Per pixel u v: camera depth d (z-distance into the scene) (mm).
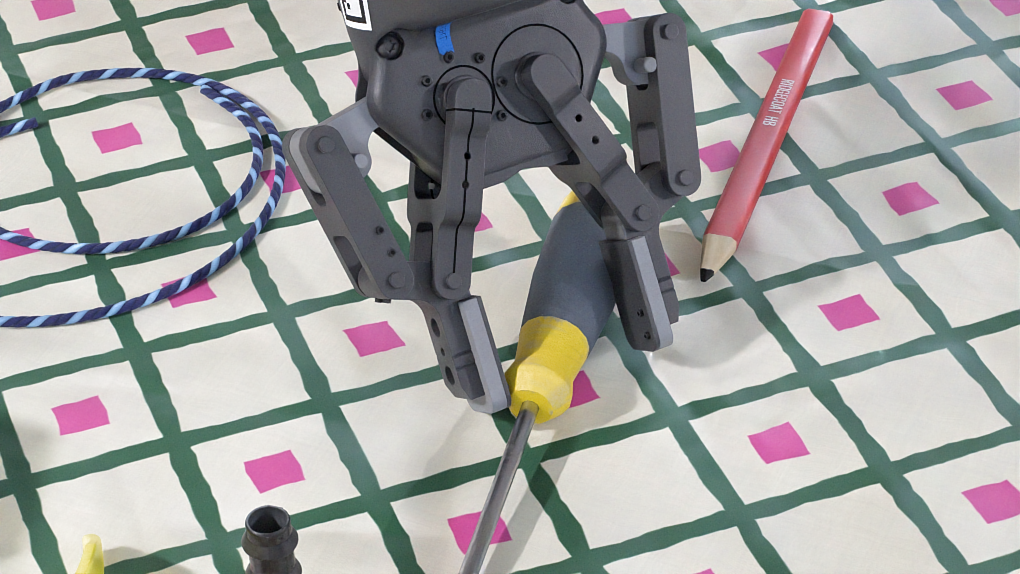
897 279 871
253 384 837
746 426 814
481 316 798
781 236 893
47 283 883
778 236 893
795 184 917
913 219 899
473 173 789
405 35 785
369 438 814
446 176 787
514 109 801
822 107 955
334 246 800
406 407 826
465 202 788
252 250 895
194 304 871
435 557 771
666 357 842
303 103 966
